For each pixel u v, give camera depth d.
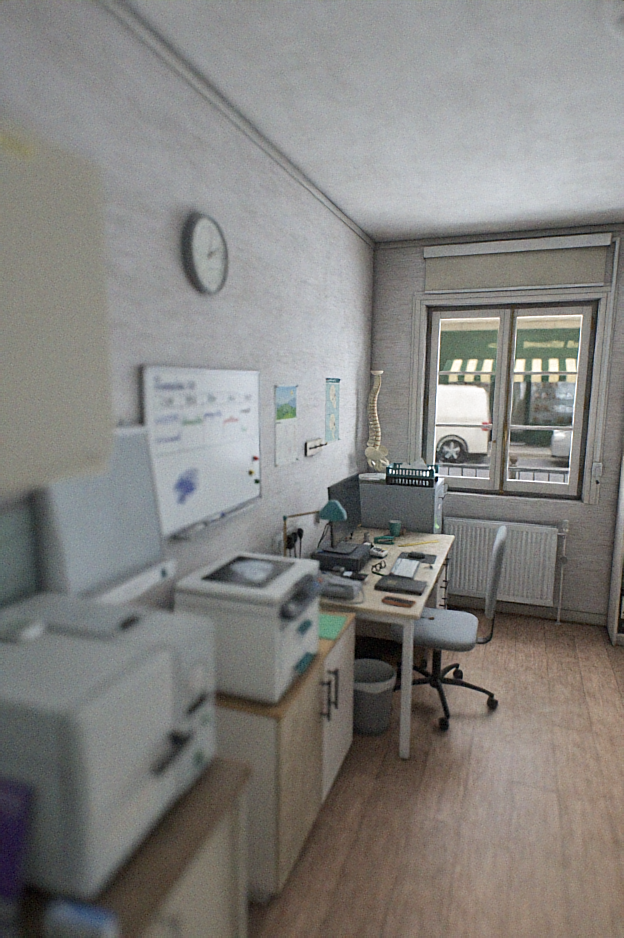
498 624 4.408
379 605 2.782
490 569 3.058
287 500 3.184
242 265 2.526
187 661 1.244
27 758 1.001
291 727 2.013
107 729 1.009
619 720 3.185
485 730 3.070
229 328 2.449
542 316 4.331
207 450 2.313
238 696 2.010
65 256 1.141
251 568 2.167
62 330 1.144
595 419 4.213
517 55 1.972
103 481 1.684
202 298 2.234
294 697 2.011
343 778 2.688
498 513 4.543
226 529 2.532
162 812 1.227
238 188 2.453
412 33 1.849
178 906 1.187
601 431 4.202
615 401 4.165
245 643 1.958
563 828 2.416
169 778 1.208
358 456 4.528
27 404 1.075
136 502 1.818
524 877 2.178
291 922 1.987
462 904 2.063
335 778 2.688
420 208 3.663
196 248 2.127
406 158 2.855
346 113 2.387
